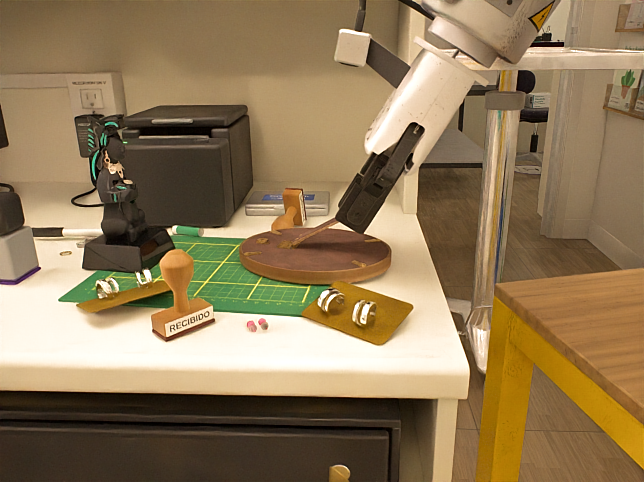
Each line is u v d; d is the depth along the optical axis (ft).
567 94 8.466
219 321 1.491
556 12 19.746
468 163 11.585
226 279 1.732
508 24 1.383
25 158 2.995
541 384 5.367
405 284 1.696
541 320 1.861
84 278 1.778
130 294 1.583
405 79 1.526
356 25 1.583
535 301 1.995
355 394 1.305
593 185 8.927
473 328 5.748
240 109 2.523
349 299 1.526
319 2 2.647
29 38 2.777
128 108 2.871
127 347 1.371
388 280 1.726
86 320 1.508
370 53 1.540
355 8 2.647
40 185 2.962
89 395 1.577
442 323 1.461
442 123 1.481
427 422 1.620
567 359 1.741
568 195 9.005
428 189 12.350
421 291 1.647
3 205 1.675
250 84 2.796
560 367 1.774
